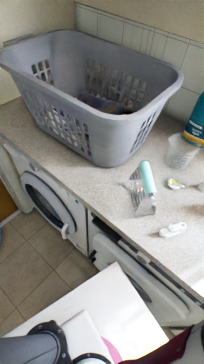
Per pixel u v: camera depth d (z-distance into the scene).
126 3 0.805
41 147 0.806
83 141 0.686
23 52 0.749
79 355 0.375
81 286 0.611
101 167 0.757
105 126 0.548
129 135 0.600
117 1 0.823
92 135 0.617
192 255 0.578
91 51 0.825
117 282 0.621
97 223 0.779
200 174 0.756
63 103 0.594
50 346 0.314
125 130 0.565
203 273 0.551
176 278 0.557
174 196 0.694
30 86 0.653
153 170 0.759
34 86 0.597
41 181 1.012
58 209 1.001
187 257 0.575
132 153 0.781
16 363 0.169
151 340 0.541
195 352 0.147
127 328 0.555
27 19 0.839
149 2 0.750
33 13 0.843
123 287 0.613
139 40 0.851
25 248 1.473
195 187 0.720
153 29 0.790
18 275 1.366
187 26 0.717
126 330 0.552
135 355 0.522
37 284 1.339
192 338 0.159
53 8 0.892
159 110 0.679
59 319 0.560
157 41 0.806
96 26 0.944
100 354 0.377
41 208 1.329
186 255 0.578
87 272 1.394
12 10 0.781
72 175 0.730
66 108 0.604
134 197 0.685
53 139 0.836
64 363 0.364
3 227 1.560
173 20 0.734
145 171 0.579
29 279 1.355
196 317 0.748
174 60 0.806
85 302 0.587
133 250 0.756
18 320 1.221
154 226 0.626
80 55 0.867
